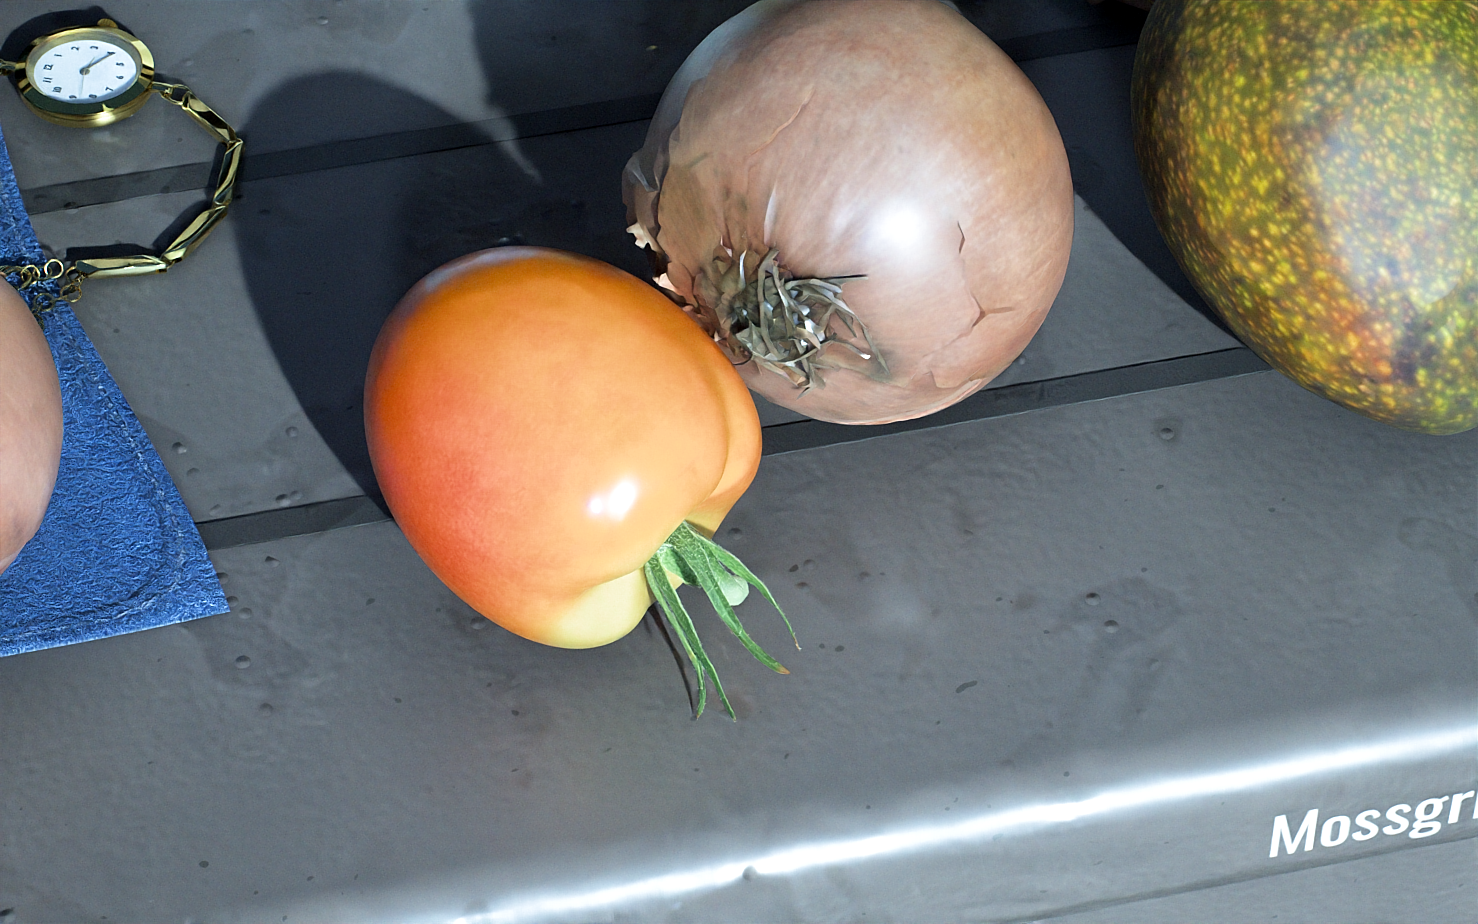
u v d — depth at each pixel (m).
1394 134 0.690
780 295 0.682
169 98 0.776
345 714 0.687
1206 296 0.719
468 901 0.666
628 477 0.655
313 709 0.688
